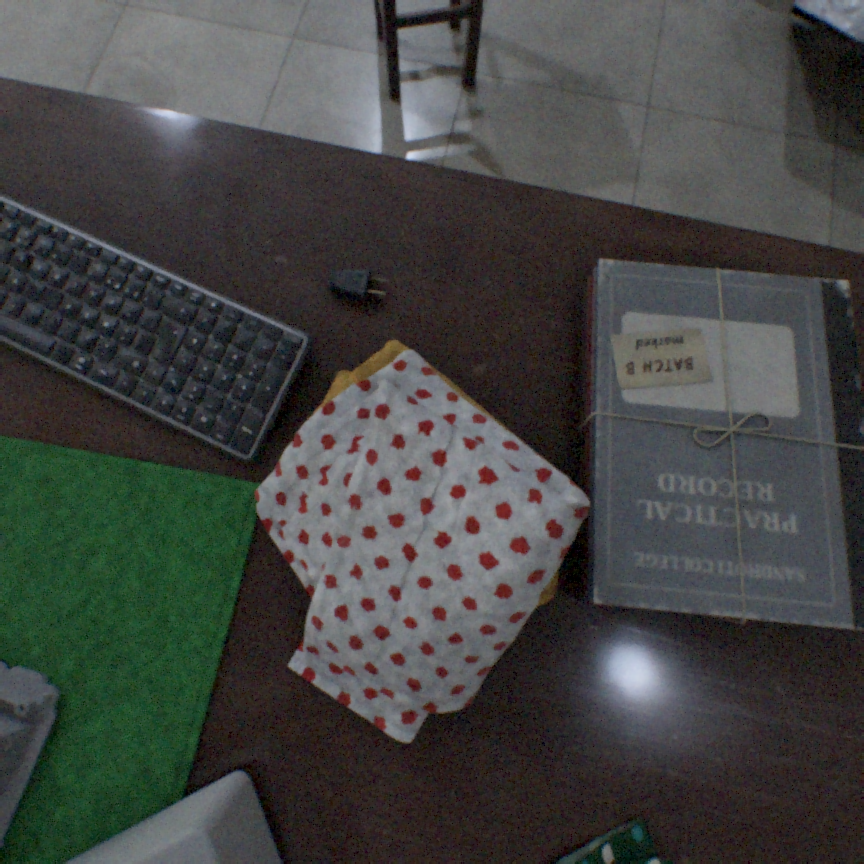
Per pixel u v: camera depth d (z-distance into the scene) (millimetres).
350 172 470
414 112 1565
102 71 1595
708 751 361
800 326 395
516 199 465
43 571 383
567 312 439
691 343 390
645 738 363
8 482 398
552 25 1647
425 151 1532
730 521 360
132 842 307
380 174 470
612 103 1576
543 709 367
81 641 372
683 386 383
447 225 458
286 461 368
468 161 1524
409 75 1597
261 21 1644
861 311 441
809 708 368
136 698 363
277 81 1589
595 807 353
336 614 344
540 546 298
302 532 366
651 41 1634
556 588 380
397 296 442
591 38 1635
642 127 1556
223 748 360
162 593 380
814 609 347
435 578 317
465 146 1537
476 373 426
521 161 1525
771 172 1521
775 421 377
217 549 387
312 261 449
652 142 1544
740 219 1483
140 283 418
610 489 365
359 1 1666
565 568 390
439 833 349
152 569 384
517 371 426
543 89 1587
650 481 366
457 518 312
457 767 358
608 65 1610
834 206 1495
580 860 340
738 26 1650
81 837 343
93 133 479
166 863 275
